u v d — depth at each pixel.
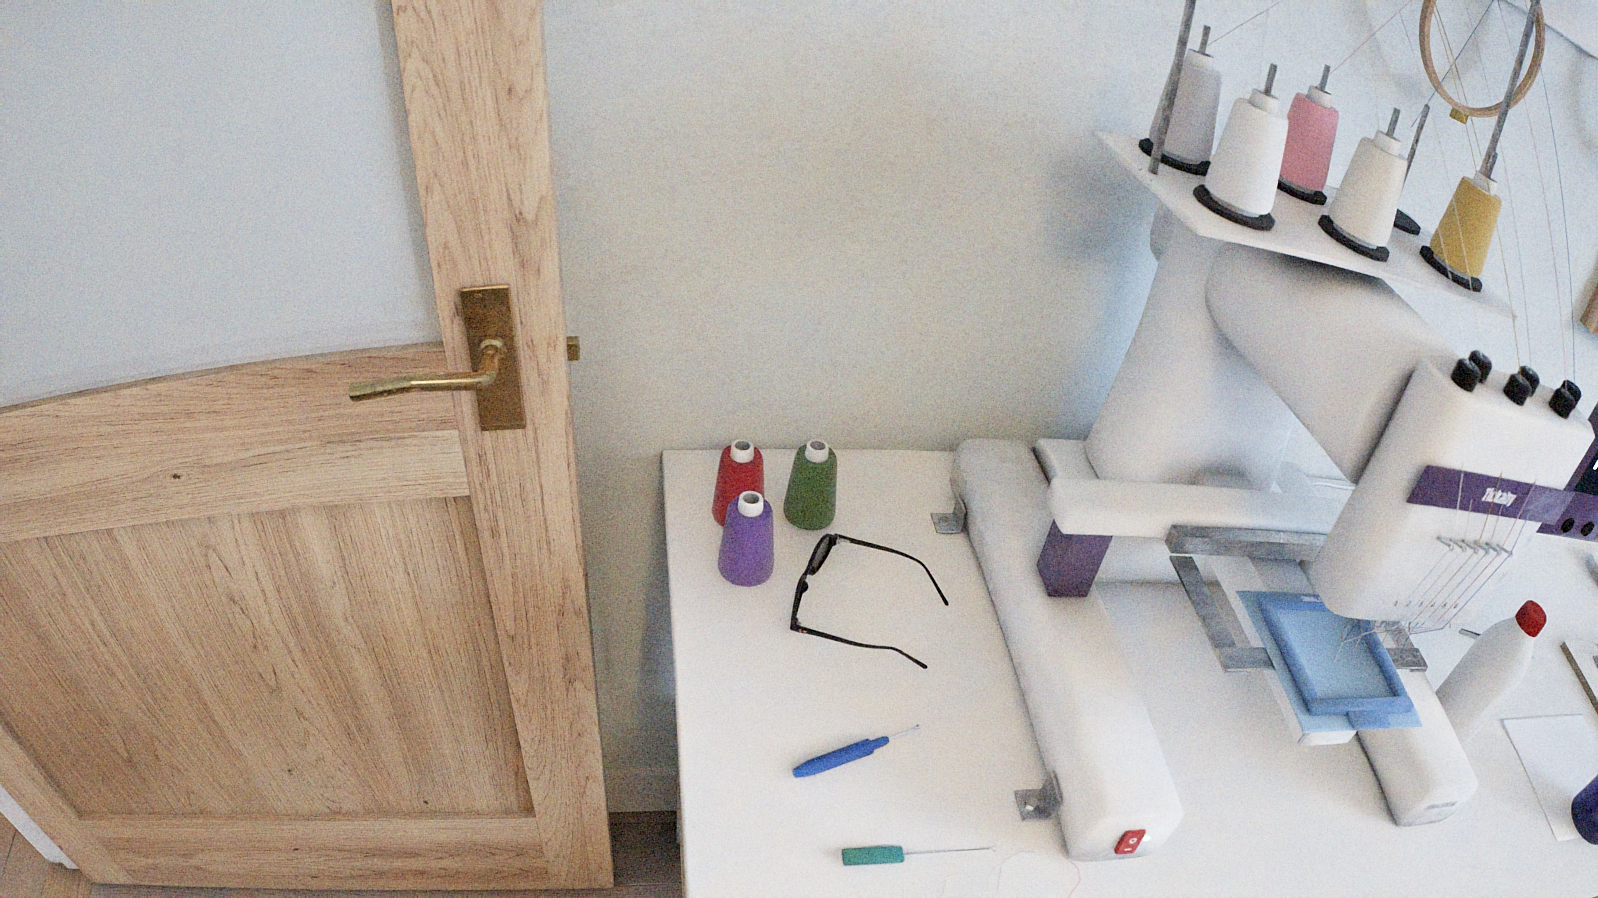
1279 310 0.578
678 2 0.660
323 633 1.083
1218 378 0.728
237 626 1.067
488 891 1.593
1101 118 0.719
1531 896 0.665
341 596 1.035
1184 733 0.805
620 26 0.678
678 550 0.955
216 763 1.297
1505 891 0.673
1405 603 0.569
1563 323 0.783
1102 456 0.874
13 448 0.812
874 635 0.882
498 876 1.546
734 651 0.874
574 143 0.771
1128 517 0.721
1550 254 0.709
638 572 1.229
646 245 0.861
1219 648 0.663
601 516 1.151
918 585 0.921
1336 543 0.574
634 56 0.702
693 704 0.839
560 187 0.808
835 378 0.990
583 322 0.932
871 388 0.999
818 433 1.051
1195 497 0.732
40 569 0.970
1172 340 0.736
